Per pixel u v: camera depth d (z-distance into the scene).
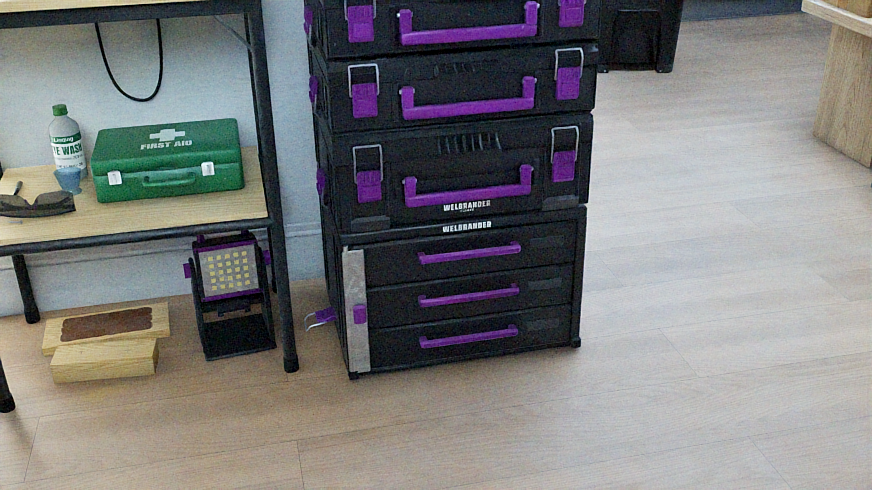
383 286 1.788
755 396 1.808
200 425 1.750
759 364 1.904
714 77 3.649
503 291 1.820
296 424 1.749
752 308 2.100
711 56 3.911
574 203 1.796
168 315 2.081
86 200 1.798
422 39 1.566
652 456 1.655
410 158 1.679
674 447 1.676
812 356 1.927
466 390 1.838
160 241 2.123
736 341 1.981
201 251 1.867
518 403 1.798
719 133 3.096
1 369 1.758
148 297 2.172
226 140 1.831
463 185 1.728
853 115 2.850
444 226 1.758
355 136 1.648
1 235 1.666
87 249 2.092
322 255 2.226
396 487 1.592
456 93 1.643
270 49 1.996
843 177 2.755
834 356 1.926
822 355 1.930
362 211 1.705
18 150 1.971
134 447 1.696
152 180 1.780
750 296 2.147
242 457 1.667
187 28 1.937
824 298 2.135
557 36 1.638
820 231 2.440
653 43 3.681
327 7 1.525
